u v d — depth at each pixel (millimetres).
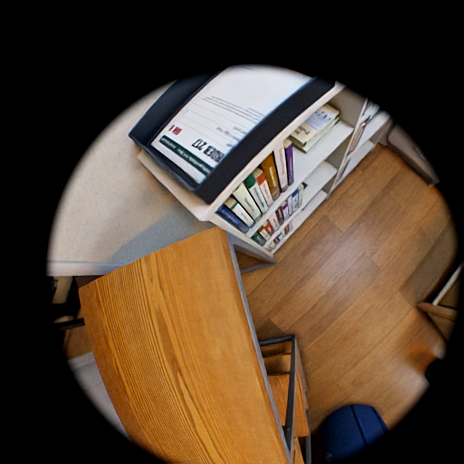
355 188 1110
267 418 276
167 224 607
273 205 552
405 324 1039
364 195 1097
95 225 371
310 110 241
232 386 290
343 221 1139
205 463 314
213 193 255
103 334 371
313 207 1099
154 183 434
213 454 306
